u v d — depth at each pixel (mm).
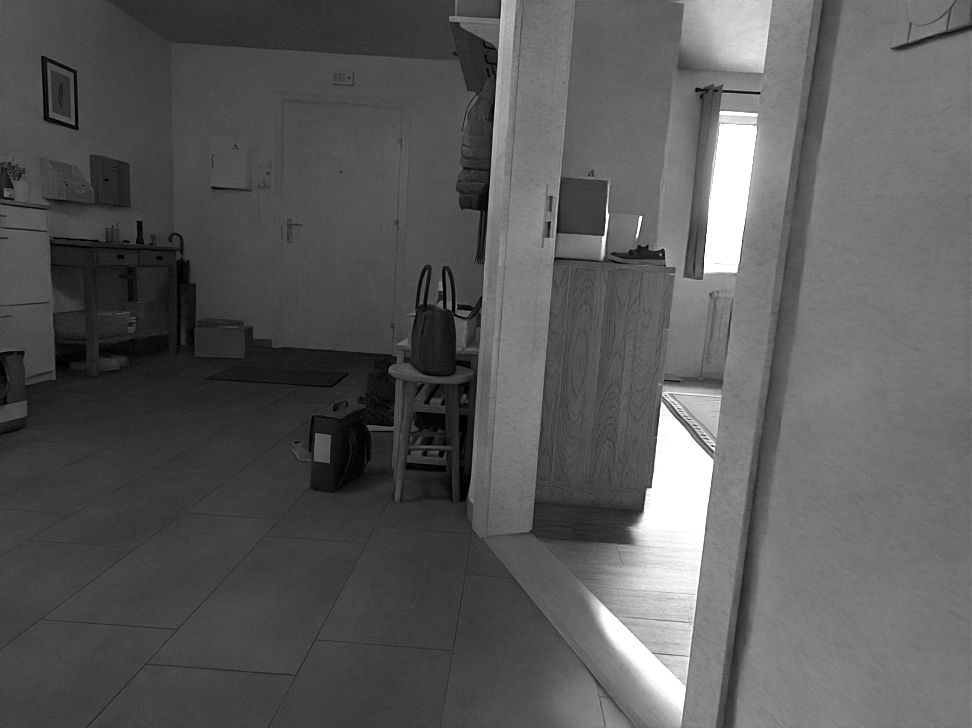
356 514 2049
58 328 3894
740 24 4077
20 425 2706
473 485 2046
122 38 4503
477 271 5302
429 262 5303
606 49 2984
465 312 2714
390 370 2166
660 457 2926
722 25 4110
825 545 807
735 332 927
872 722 747
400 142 5150
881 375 737
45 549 1693
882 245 737
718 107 4898
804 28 818
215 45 5095
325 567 1690
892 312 725
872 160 750
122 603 1464
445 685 1253
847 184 780
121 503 2017
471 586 1641
